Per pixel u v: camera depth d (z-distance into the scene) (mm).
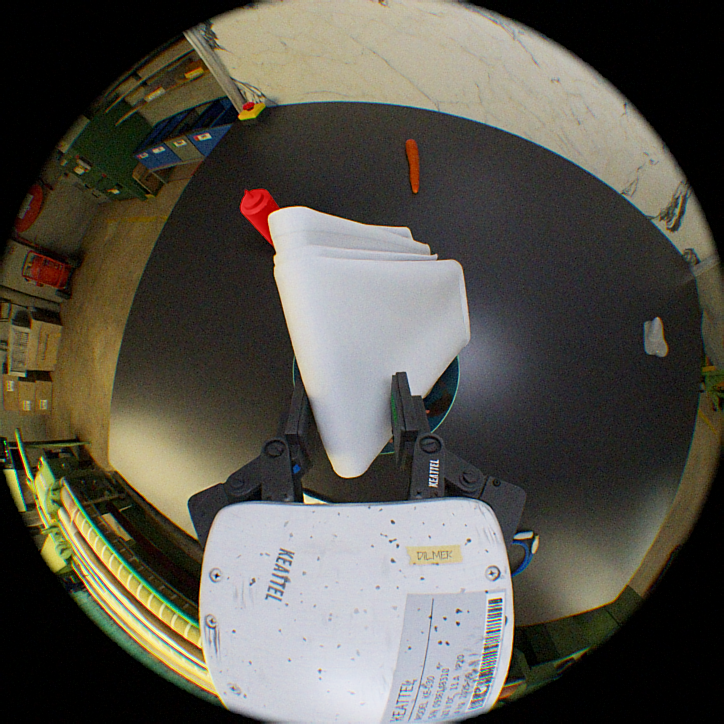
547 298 464
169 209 1689
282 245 109
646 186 312
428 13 159
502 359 469
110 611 364
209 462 528
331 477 491
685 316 374
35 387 1516
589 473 416
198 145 1189
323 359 120
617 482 396
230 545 67
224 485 102
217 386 538
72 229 1769
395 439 135
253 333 537
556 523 416
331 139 564
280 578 59
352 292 129
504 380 465
